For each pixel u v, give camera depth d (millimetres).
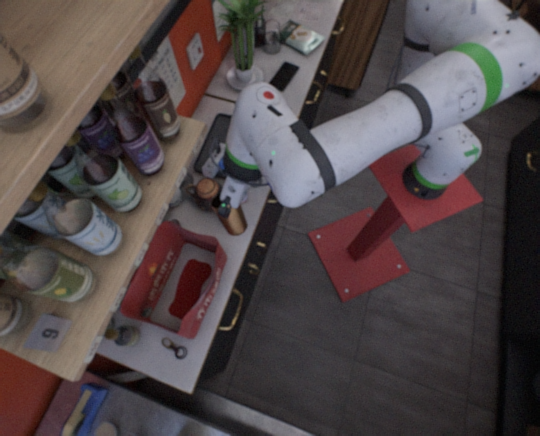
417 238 1951
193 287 962
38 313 613
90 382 893
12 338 595
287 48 1373
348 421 1573
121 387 904
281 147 494
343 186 2106
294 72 1302
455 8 545
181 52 1018
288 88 1279
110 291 628
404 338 1723
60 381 931
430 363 1670
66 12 454
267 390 1636
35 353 584
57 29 440
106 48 421
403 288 1831
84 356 581
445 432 1544
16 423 799
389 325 1752
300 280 1863
